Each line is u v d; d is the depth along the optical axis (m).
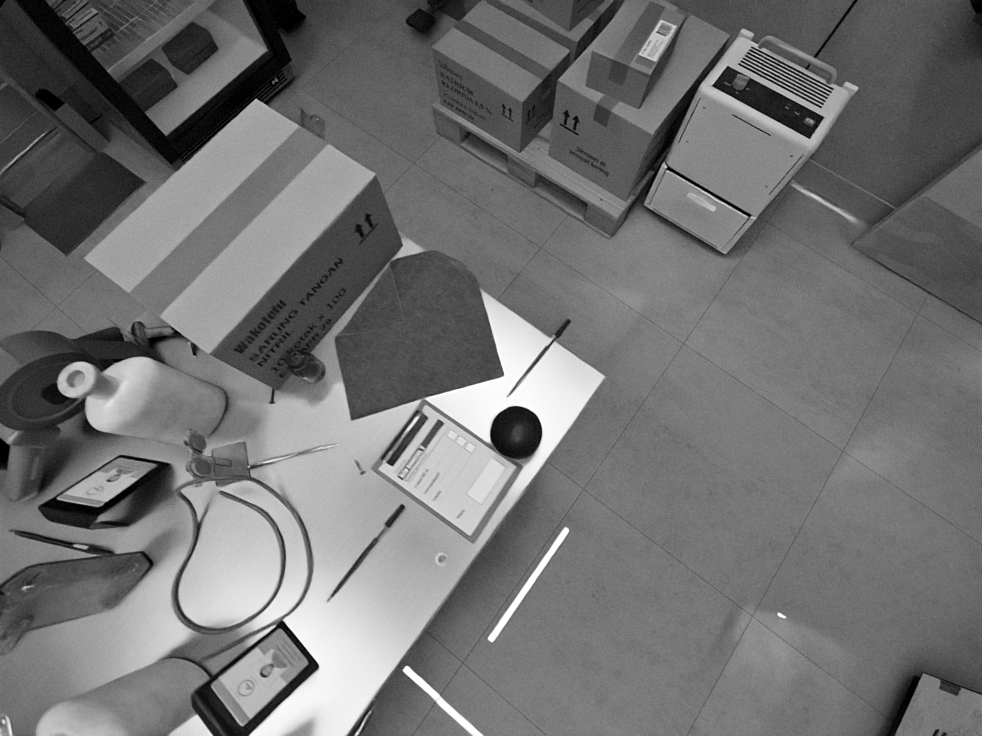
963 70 1.220
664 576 1.374
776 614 1.348
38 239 1.660
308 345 0.645
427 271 0.695
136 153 1.765
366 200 0.569
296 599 0.573
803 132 1.151
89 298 1.598
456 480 0.611
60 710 0.411
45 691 0.542
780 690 1.295
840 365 1.560
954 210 1.373
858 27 1.291
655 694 1.289
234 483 0.610
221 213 0.538
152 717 0.451
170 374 0.530
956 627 1.343
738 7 1.435
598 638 1.327
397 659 0.556
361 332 0.664
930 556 1.396
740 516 1.423
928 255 1.527
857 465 1.469
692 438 1.487
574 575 1.372
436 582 0.580
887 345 1.581
